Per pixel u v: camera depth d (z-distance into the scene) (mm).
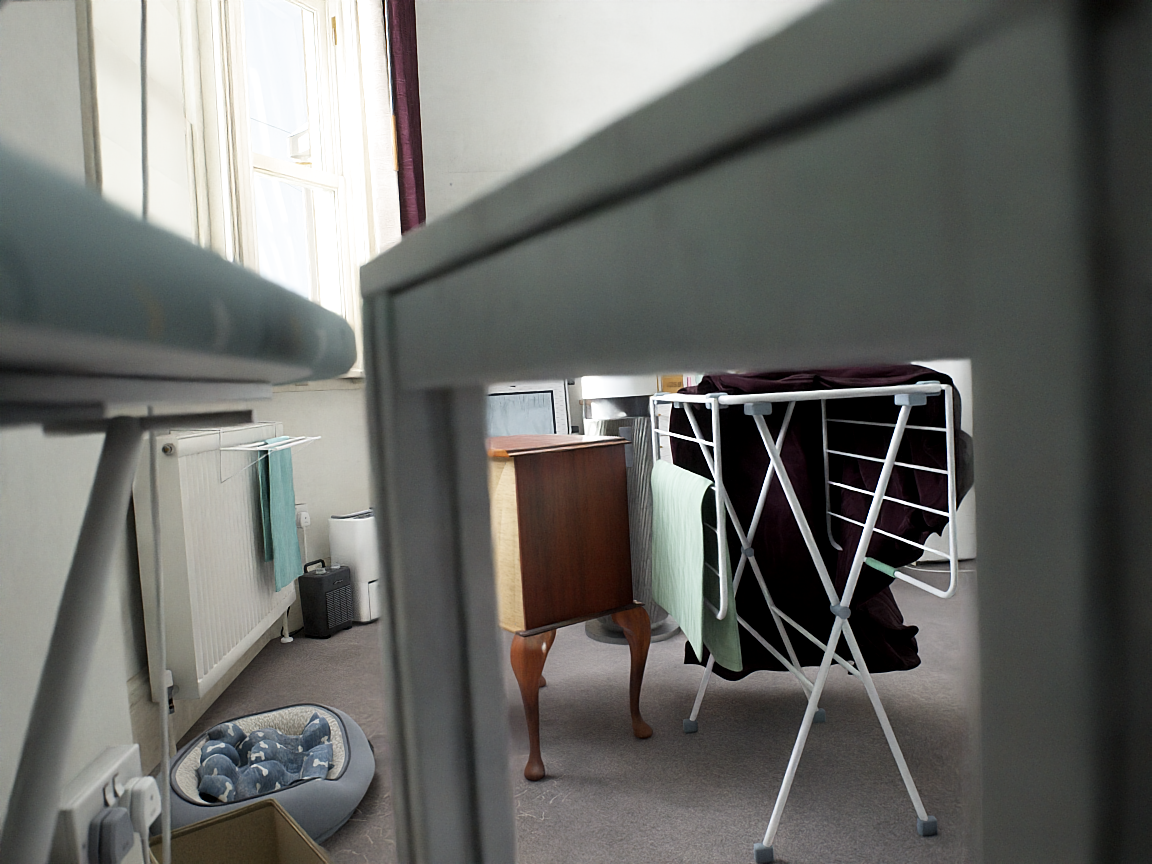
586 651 2496
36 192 141
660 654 2428
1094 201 92
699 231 151
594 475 1791
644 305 168
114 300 170
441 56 3610
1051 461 95
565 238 194
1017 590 100
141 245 184
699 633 1371
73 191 157
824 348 128
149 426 585
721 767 1693
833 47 118
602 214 179
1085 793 94
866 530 1336
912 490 1548
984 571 103
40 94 827
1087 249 91
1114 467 95
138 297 181
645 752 1784
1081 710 94
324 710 1800
